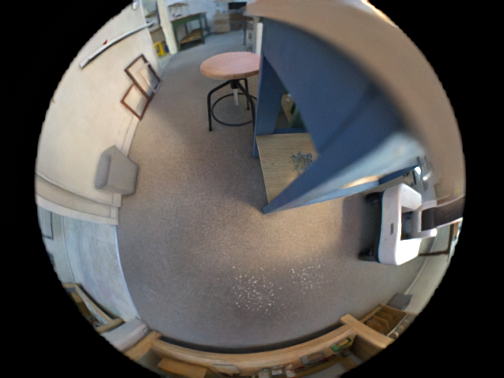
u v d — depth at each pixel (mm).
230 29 2313
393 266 594
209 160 866
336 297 582
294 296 611
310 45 90
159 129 952
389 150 66
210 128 910
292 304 590
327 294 599
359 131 80
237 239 726
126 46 370
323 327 485
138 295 526
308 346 316
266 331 511
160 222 733
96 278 446
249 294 620
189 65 1336
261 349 428
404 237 484
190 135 927
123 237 671
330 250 702
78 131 278
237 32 2137
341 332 323
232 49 1519
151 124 975
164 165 851
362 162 87
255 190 813
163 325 452
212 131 937
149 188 797
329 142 128
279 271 669
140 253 652
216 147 896
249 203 789
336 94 92
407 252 319
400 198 422
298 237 732
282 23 108
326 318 520
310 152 630
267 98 426
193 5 973
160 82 1178
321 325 497
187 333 458
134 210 743
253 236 733
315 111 137
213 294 610
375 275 601
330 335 346
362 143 80
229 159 870
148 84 965
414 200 418
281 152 624
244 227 747
